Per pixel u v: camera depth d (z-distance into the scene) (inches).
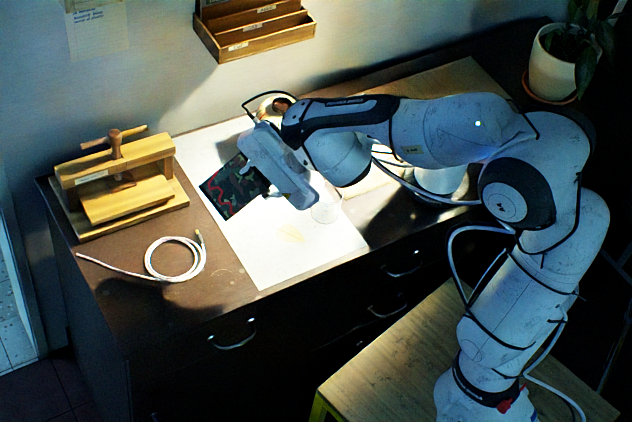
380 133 52.12
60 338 97.15
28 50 66.05
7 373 95.92
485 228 52.31
